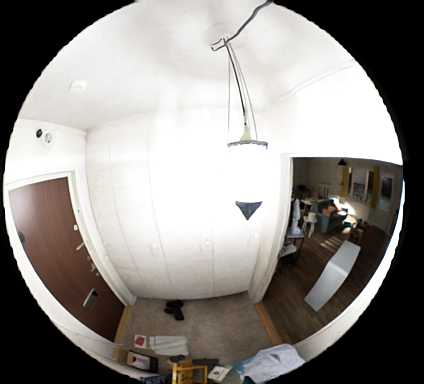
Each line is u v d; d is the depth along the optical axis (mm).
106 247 1098
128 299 1150
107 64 228
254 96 724
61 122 426
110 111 686
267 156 245
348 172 2770
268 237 1114
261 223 1230
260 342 555
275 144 910
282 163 873
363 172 1891
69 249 606
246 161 245
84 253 806
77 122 587
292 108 601
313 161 4867
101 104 538
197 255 1205
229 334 799
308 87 383
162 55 306
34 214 261
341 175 3144
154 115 930
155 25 113
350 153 297
